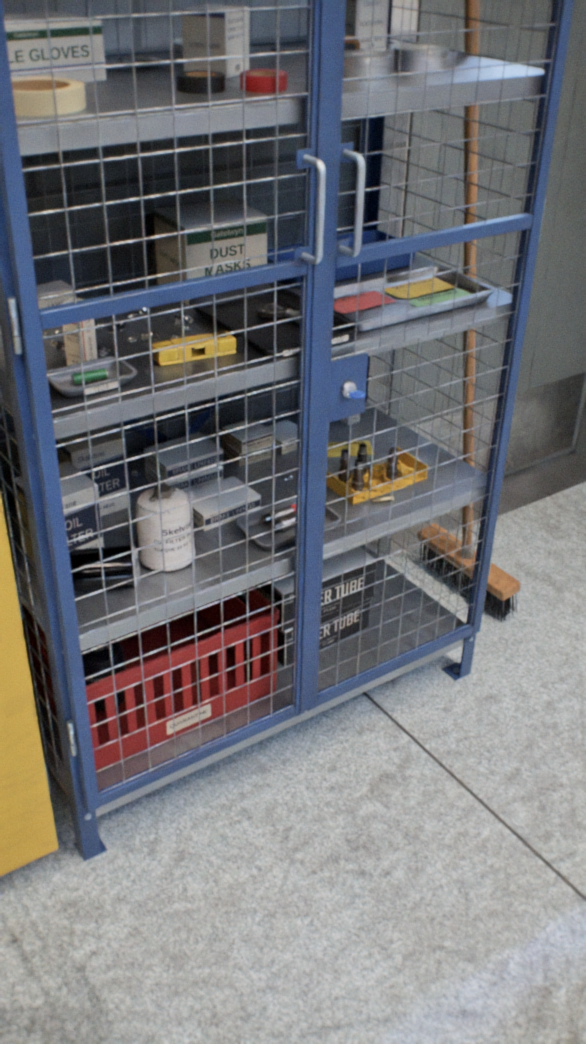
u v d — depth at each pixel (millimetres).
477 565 1997
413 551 2573
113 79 1394
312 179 1342
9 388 1287
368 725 2042
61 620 1451
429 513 1850
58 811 1838
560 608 2384
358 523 1786
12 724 1508
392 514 1814
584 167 2489
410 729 2035
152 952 1601
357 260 1451
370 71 1324
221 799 1870
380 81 1425
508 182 2366
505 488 2837
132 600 1584
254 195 1836
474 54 1652
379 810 1856
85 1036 1482
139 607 1569
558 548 2598
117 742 1750
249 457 1949
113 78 1401
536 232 1635
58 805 1849
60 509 1356
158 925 1643
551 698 2120
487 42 2143
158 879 1718
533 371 2742
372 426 2102
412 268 1851
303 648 1779
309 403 1522
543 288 2610
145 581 1627
